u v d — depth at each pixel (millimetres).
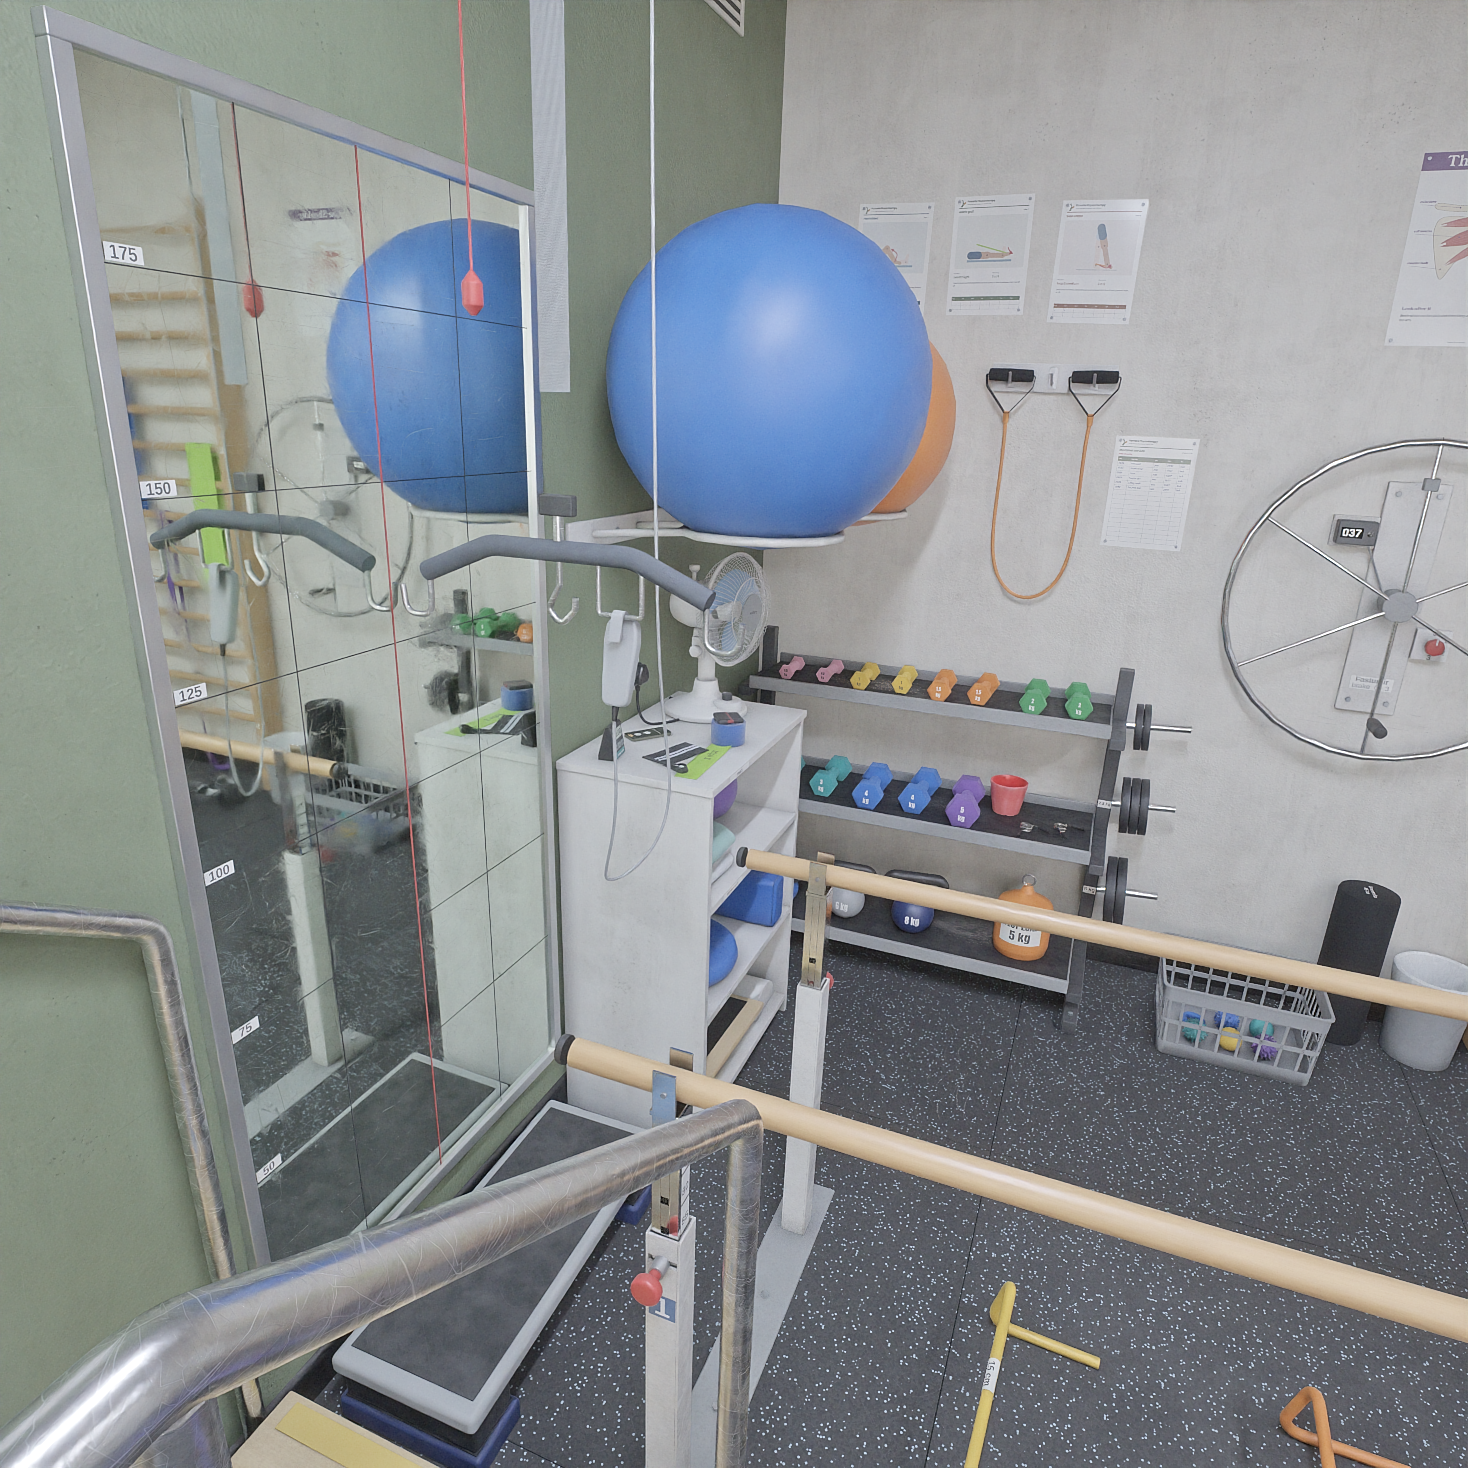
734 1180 880
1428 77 2101
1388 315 2257
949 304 2618
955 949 2769
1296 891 2723
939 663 2926
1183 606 2618
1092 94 2351
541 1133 1998
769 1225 1974
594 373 1942
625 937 2078
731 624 2223
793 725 2324
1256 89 2225
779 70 2571
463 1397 1455
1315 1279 904
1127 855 2879
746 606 2193
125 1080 1176
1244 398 2420
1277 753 2636
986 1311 1796
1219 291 2373
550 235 1226
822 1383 1649
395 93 1336
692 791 1897
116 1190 1186
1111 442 2567
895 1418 1594
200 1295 303
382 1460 1356
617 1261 1876
